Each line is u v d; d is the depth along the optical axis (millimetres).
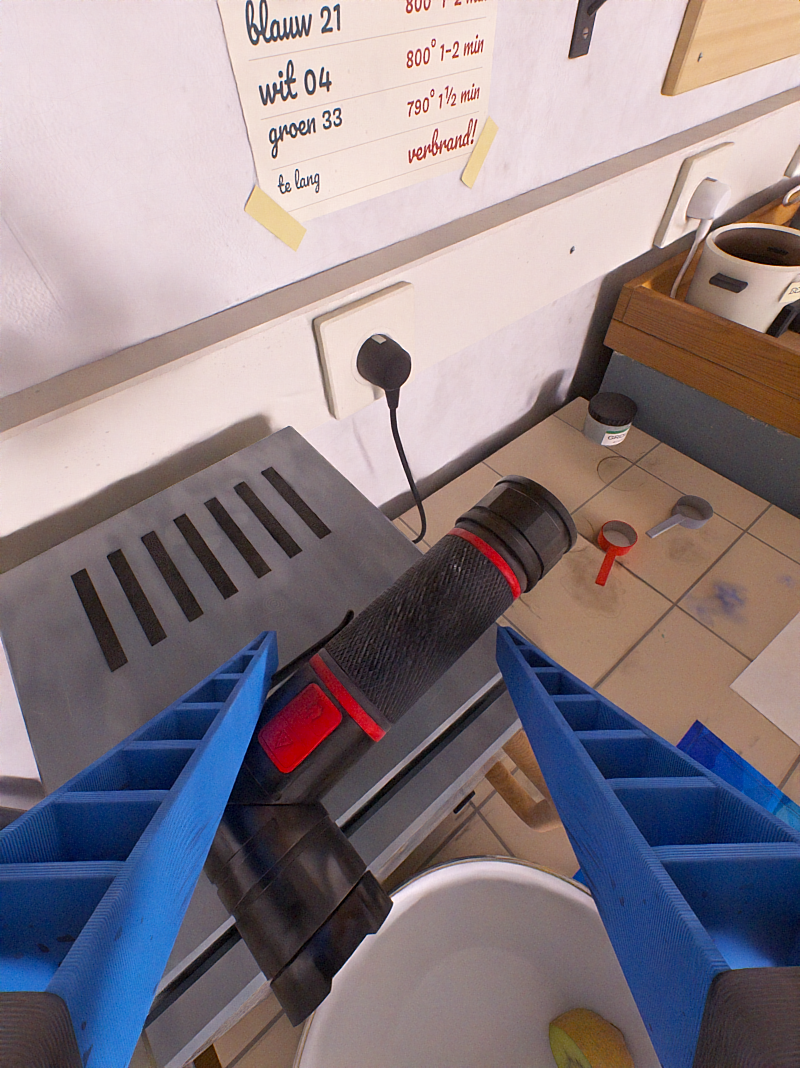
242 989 156
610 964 298
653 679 445
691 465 612
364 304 325
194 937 160
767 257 575
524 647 127
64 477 278
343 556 253
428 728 198
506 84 347
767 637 466
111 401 268
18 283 241
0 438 245
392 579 243
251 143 266
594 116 422
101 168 234
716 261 529
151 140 240
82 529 306
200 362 287
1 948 63
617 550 518
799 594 493
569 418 679
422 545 553
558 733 92
